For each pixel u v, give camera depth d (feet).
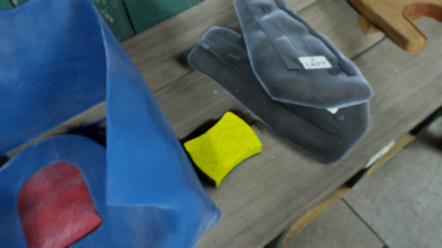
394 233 2.735
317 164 1.438
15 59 1.251
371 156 1.451
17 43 1.215
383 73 1.692
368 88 1.342
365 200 2.893
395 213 2.822
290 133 1.449
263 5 1.775
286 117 1.457
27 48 1.250
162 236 1.044
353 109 1.450
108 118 0.941
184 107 1.632
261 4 1.779
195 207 1.028
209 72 1.674
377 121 1.541
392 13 1.649
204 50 1.696
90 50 1.415
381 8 1.686
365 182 2.980
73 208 1.276
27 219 1.266
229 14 1.988
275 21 1.630
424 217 2.794
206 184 1.410
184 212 1.013
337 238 2.733
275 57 1.405
